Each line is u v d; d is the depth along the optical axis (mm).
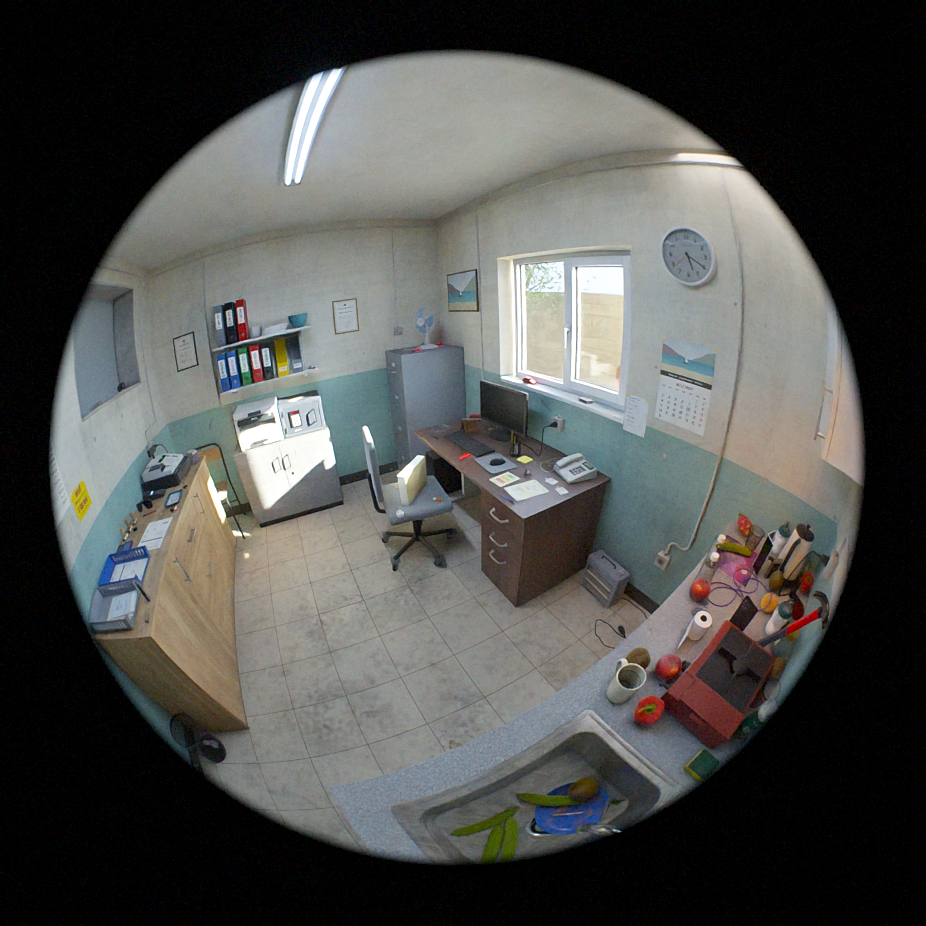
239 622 1755
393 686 1474
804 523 787
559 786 488
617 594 1804
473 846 328
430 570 2319
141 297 1537
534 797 451
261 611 1880
